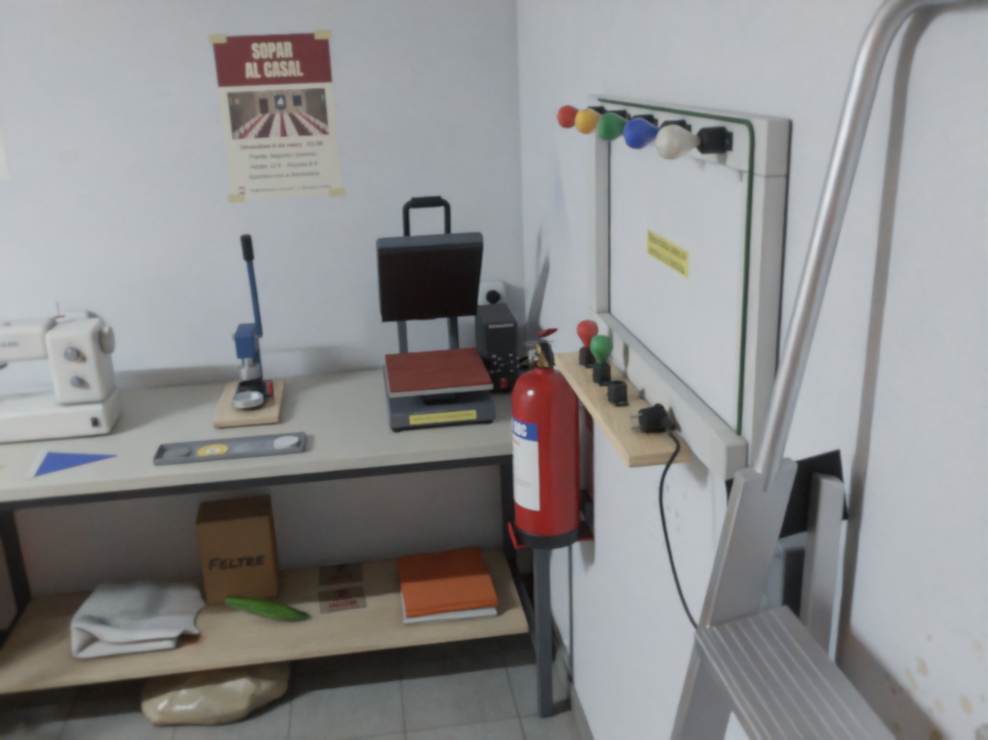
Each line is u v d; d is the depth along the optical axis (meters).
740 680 0.877
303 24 2.498
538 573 2.384
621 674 1.994
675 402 1.397
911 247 0.821
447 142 2.641
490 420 2.345
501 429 2.312
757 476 0.913
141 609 2.661
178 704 2.521
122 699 2.663
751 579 0.950
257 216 2.629
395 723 2.522
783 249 1.069
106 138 2.514
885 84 0.840
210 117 2.534
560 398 2.003
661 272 1.510
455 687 2.657
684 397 1.375
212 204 2.602
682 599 1.326
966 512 0.774
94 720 2.582
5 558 2.741
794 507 0.956
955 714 0.812
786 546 0.996
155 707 2.533
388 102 2.587
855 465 0.947
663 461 1.346
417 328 2.789
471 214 2.711
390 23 2.527
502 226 2.734
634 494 1.777
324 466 2.183
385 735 2.479
